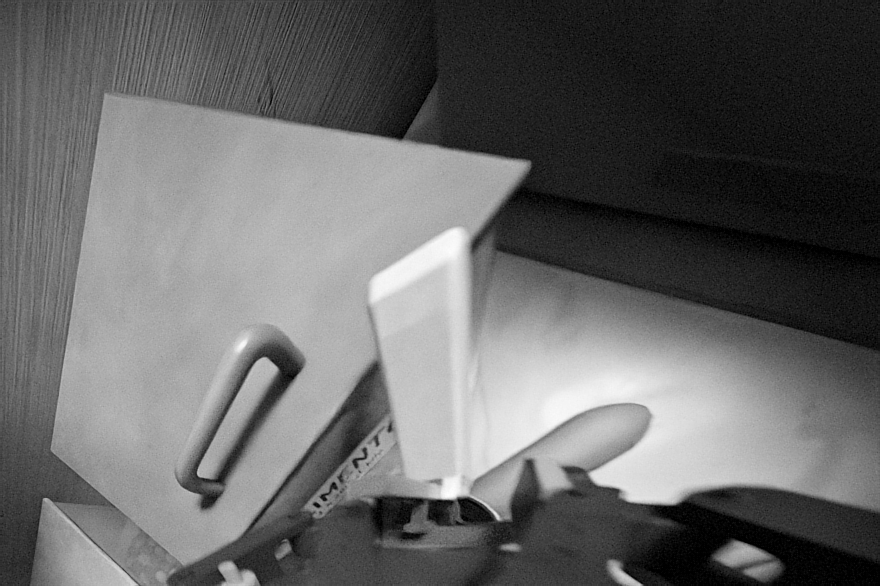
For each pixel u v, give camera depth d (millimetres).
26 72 131
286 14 157
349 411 200
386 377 84
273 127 92
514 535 88
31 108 138
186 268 121
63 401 195
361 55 184
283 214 97
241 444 132
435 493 98
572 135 159
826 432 120
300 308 103
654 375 139
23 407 233
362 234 88
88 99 144
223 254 112
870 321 154
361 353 97
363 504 92
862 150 120
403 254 85
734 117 128
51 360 219
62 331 209
